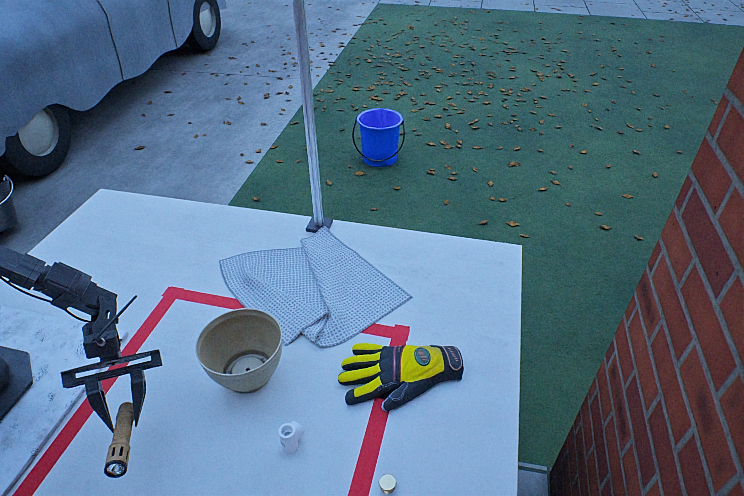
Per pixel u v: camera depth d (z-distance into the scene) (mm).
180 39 4133
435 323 1115
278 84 4054
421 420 934
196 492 834
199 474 858
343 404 961
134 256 1297
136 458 879
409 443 899
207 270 1254
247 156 3175
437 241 1333
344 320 1111
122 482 846
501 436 907
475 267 1254
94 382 802
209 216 1426
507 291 1189
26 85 2734
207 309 1153
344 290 1191
